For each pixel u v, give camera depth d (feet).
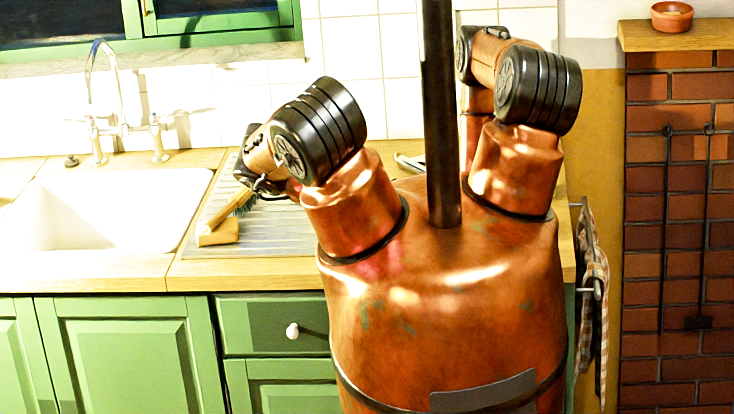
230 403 7.985
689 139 8.836
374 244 5.226
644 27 8.400
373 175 5.159
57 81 9.337
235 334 7.735
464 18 8.738
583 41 8.728
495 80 5.655
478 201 5.388
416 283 4.947
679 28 8.201
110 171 9.203
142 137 9.460
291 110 5.047
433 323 4.928
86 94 8.389
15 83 9.390
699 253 9.224
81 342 7.928
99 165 9.316
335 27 8.885
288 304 7.588
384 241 5.240
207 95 9.239
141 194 9.185
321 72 9.050
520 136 5.281
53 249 9.457
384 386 5.122
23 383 8.161
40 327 7.918
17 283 7.746
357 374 5.248
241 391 7.924
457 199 5.233
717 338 9.538
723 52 8.512
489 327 4.955
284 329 7.672
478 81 6.351
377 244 5.234
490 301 4.937
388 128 9.180
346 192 5.107
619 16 8.612
